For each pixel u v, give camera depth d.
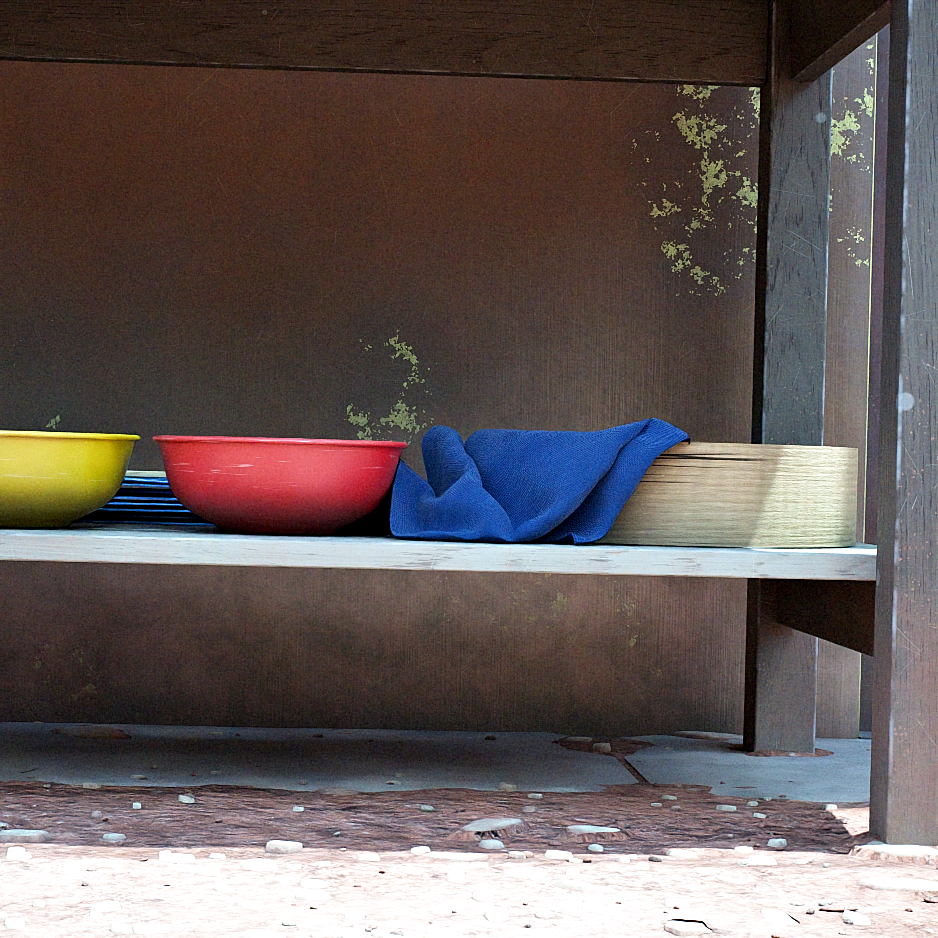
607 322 2.228
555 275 2.226
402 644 2.219
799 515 1.730
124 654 2.204
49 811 1.660
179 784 1.816
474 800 1.771
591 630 2.228
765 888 1.434
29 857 1.474
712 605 2.235
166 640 2.207
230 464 1.681
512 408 2.223
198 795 1.763
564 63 2.104
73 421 2.201
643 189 2.230
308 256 2.213
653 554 1.649
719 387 2.235
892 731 1.600
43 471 1.676
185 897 1.355
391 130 2.217
